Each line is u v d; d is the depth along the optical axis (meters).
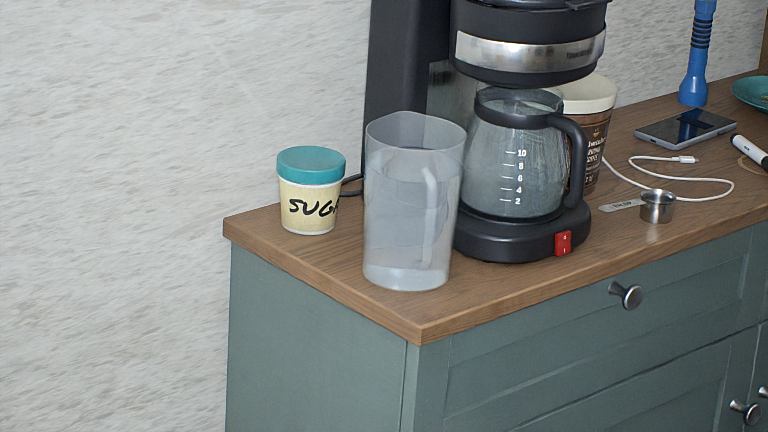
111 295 2.098
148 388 2.187
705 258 2.272
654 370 2.280
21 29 1.891
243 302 2.180
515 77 1.988
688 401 2.374
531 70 1.980
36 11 1.896
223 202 2.166
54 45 1.925
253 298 2.162
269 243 2.089
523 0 1.950
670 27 2.641
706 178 2.351
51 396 2.089
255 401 2.208
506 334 2.050
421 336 1.924
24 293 2.012
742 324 2.386
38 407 2.081
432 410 2.006
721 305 2.341
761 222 2.331
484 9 1.966
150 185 2.081
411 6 2.049
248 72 2.122
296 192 2.088
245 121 2.145
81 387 2.115
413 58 2.073
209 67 2.080
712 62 2.742
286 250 2.073
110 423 2.165
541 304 2.075
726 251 2.299
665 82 2.679
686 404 2.373
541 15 1.958
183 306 2.180
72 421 2.123
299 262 2.052
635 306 2.136
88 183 2.019
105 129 2.009
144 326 2.149
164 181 2.093
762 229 2.339
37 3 1.893
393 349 1.984
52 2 1.905
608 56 2.567
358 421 2.061
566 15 1.969
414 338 1.929
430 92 2.107
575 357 2.170
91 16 1.945
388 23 2.083
